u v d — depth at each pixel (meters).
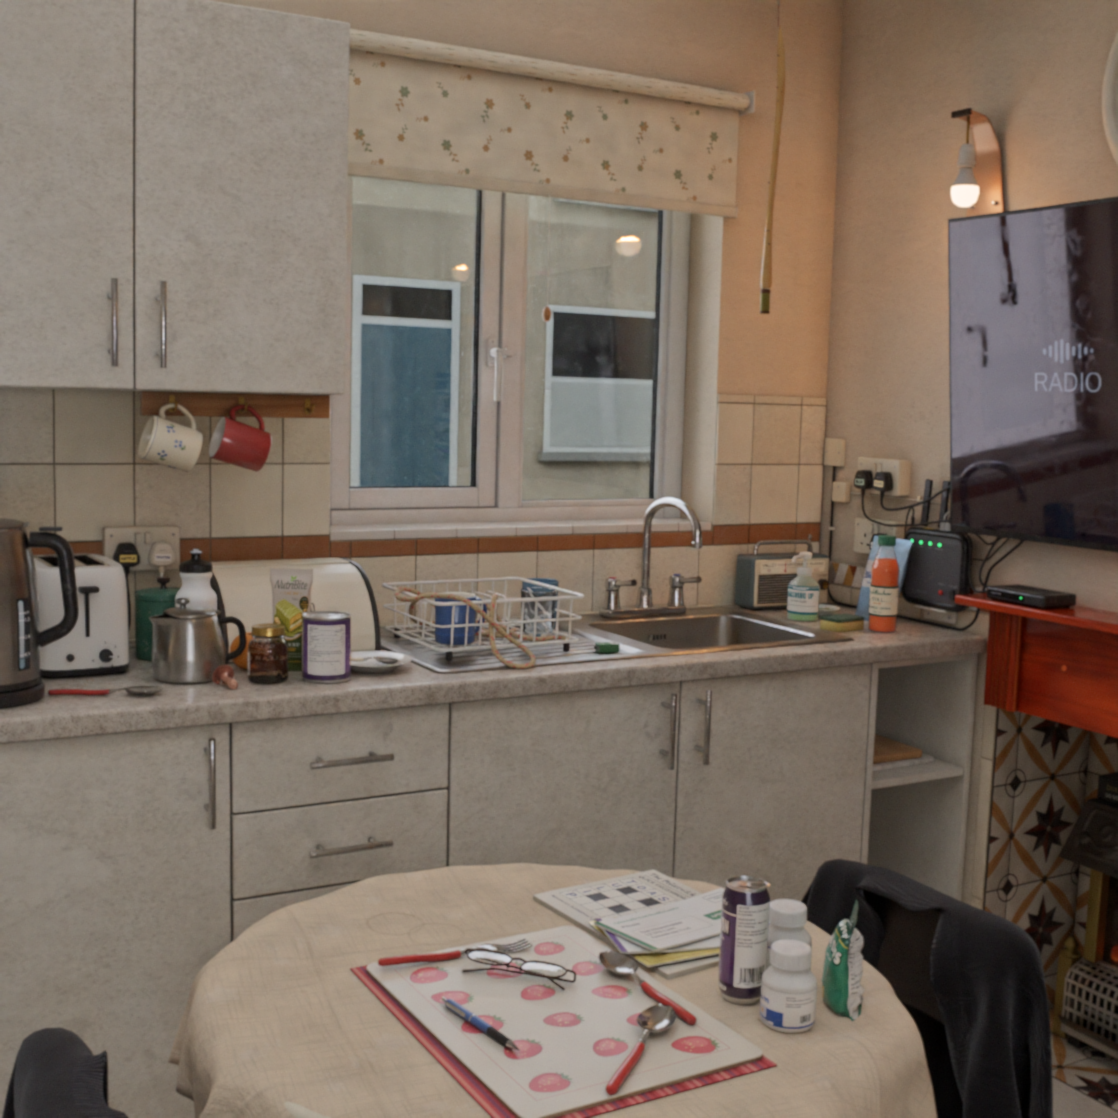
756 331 3.383
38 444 2.576
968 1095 1.669
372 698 2.334
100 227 2.311
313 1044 1.367
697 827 2.740
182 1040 1.534
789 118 3.360
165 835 2.205
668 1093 1.284
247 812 2.280
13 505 2.565
